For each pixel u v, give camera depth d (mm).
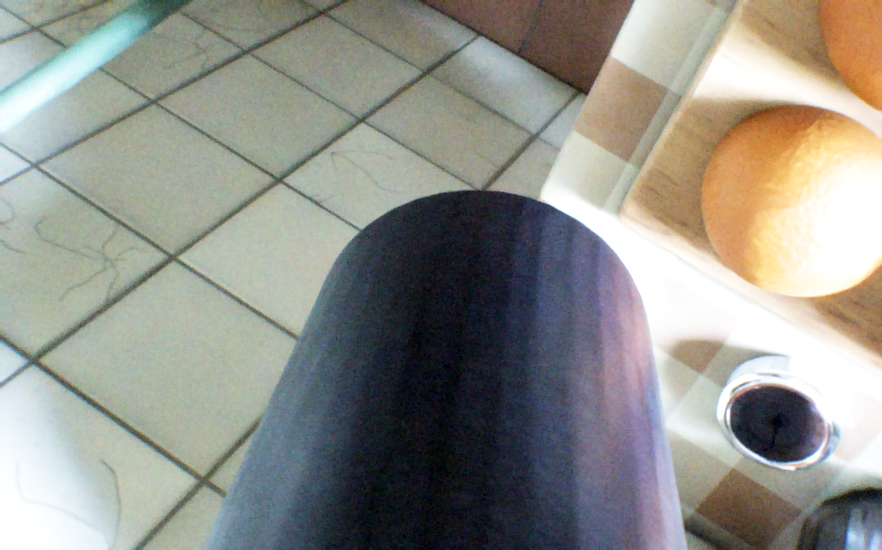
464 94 1123
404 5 1233
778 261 319
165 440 652
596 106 375
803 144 312
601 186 391
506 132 1088
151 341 709
